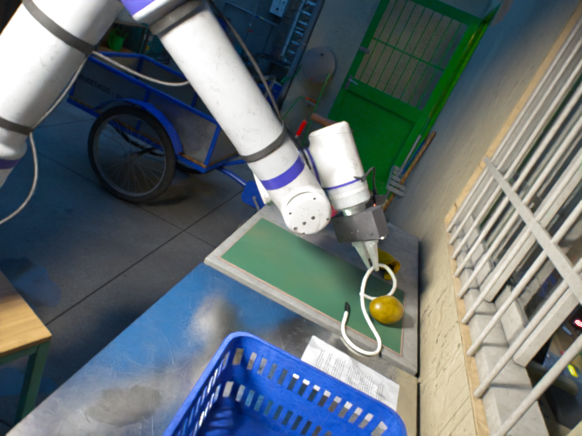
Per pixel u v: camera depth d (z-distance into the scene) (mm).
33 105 855
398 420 674
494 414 710
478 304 967
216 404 719
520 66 1692
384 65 5055
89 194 2772
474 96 2439
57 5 770
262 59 7394
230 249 1161
